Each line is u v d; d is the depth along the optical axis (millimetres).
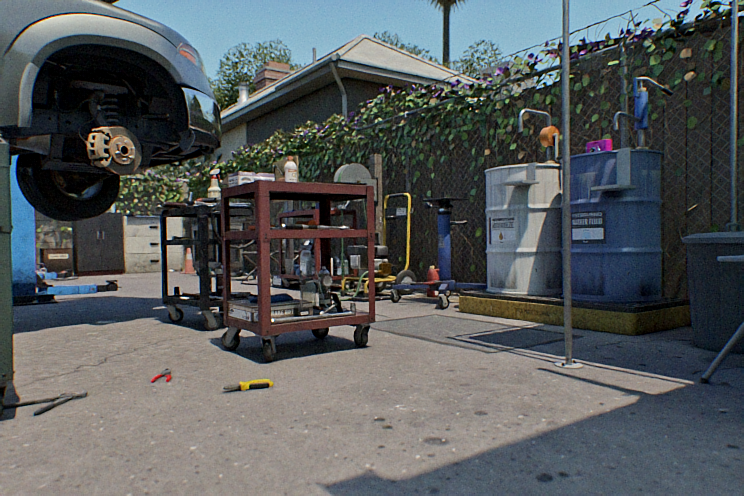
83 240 9562
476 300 3874
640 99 3259
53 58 3401
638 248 3188
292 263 6253
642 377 2099
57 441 1529
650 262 3213
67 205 4484
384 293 5523
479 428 1555
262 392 1964
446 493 1164
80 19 3216
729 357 2431
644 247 3196
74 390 2057
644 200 3180
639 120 3258
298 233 2479
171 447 1458
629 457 1346
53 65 3415
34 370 2407
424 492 1170
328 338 3025
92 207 4668
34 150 3855
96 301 5289
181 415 1724
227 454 1399
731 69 3170
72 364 2507
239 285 6922
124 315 4195
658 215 3261
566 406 1749
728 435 1493
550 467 1290
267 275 2387
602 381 2045
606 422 1597
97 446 1481
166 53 3476
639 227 3187
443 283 4540
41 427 1651
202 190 10732
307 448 1427
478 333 3106
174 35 3566
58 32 3137
